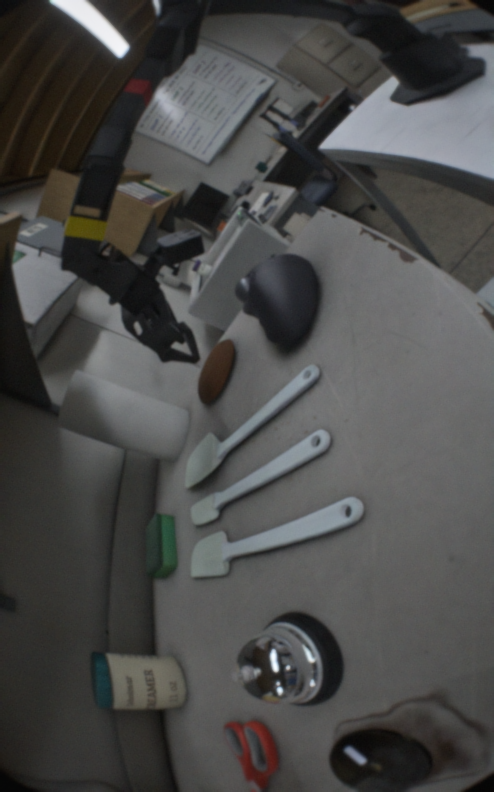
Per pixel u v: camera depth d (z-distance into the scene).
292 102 1.582
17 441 0.432
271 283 0.275
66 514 0.417
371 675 0.092
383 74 0.930
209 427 0.414
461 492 0.108
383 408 0.173
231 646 0.195
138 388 0.737
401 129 0.203
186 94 1.434
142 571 0.417
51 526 0.383
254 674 0.111
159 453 0.481
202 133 1.780
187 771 0.102
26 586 0.280
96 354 0.716
